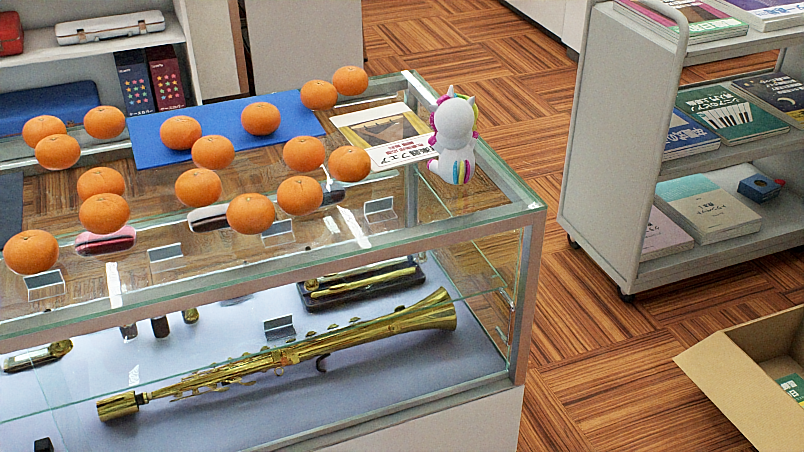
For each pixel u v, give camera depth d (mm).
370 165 1230
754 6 2059
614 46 2109
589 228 2439
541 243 1228
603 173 2296
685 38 1838
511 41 4192
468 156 1205
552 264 2588
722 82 2544
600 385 2142
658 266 2321
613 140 2210
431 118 1178
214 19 3307
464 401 1378
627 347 2264
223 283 1037
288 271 1068
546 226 2768
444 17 4496
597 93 2234
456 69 3892
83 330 995
